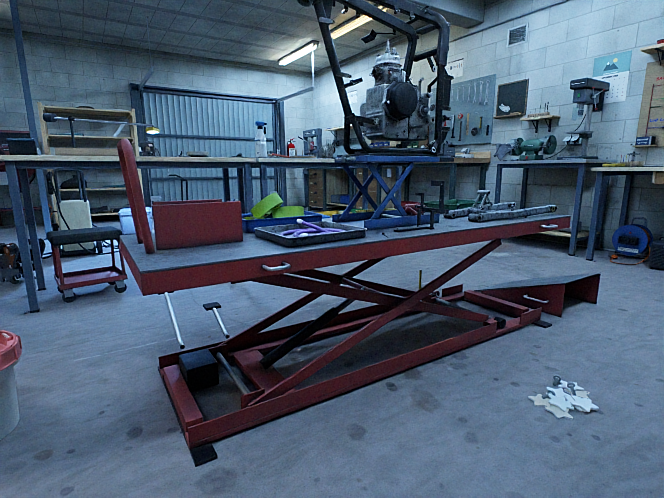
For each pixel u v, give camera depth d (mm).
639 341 1765
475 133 4752
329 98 7457
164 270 919
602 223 3686
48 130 5755
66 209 3490
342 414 1252
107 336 1853
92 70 5919
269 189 7841
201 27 5314
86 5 4586
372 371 1408
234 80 7066
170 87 6527
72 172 5996
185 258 1016
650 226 3418
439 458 1059
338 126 7307
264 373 1430
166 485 974
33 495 946
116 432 1173
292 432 1168
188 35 5626
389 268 3091
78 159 2139
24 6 4603
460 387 1402
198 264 958
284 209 1532
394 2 1411
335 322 1904
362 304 2271
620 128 3525
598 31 3585
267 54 6575
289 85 7644
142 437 1150
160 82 6435
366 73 6447
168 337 1838
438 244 1412
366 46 6180
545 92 4047
